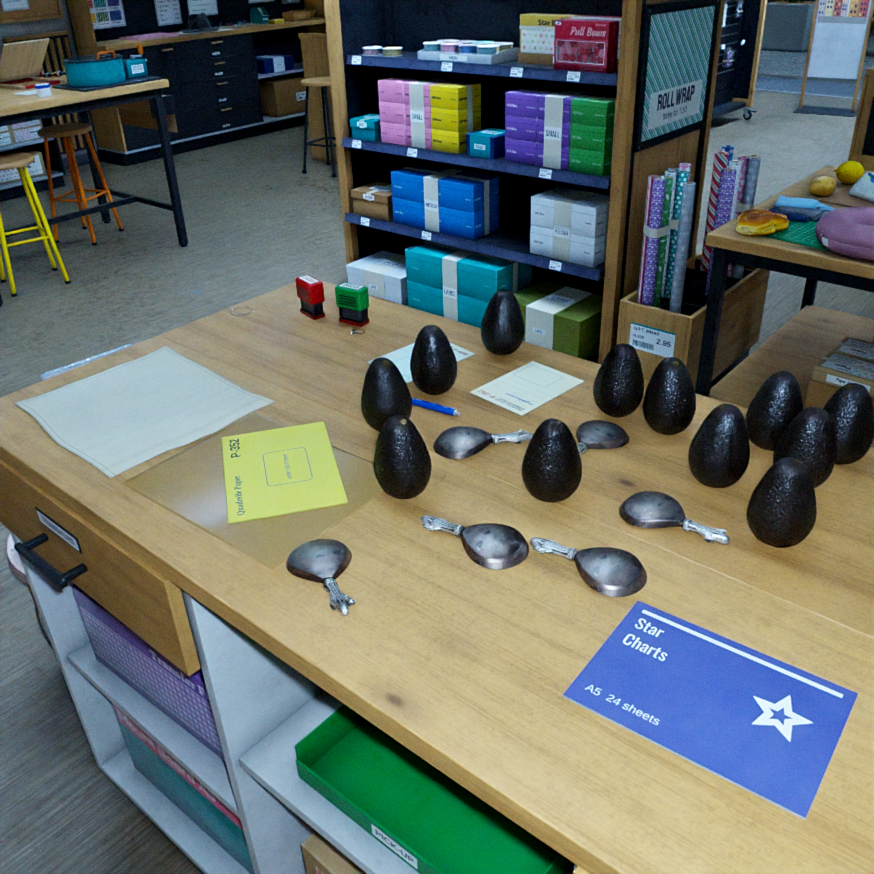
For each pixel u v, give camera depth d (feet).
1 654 6.671
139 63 14.205
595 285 10.467
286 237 15.930
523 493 3.271
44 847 5.195
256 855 3.942
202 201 18.424
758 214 7.458
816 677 2.406
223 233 16.299
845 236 6.798
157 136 22.027
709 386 8.322
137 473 3.481
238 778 3.655
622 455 3.484
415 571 2.889
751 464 3.394
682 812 2.059
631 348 3.599
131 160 21.852
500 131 9.733
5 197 19.201
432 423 3.762
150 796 5.104
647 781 2.140
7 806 5.457
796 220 7.757
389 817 3.328
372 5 10.557
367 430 3.727
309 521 3.156
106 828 5.307
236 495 3.301
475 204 9.992
